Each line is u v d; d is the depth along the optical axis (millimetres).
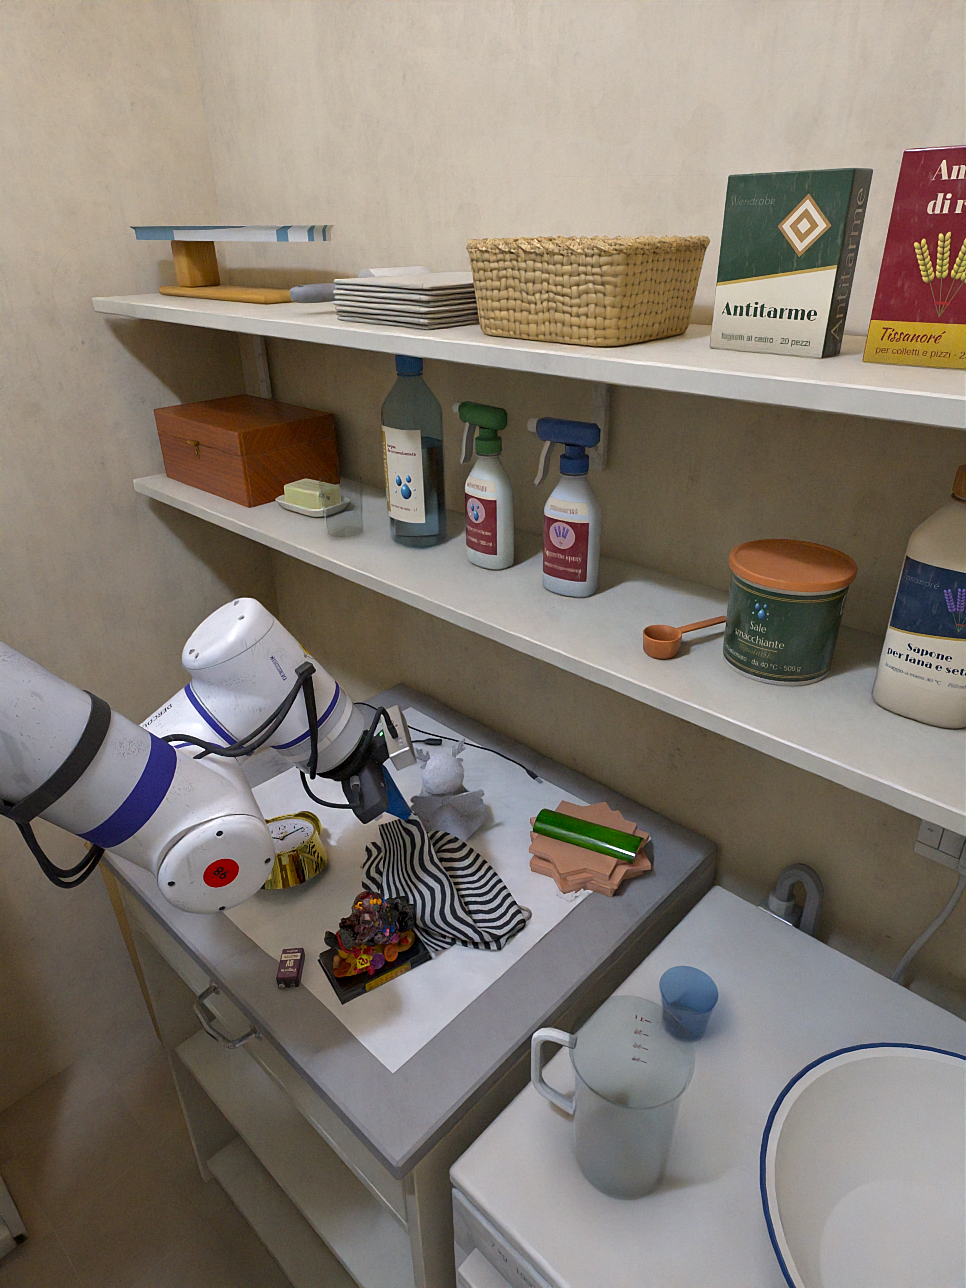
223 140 1429
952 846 927
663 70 877
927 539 696
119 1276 1484
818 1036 939
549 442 965
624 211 962
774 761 1083
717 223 893
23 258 1309
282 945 1026
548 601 1007
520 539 1204
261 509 1345
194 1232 1544
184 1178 1630
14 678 587
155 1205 1588
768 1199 678
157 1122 1731
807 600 770
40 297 1342
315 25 1193
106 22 1296
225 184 1468
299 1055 892
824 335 686
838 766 703
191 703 821
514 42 985
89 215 1358
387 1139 810
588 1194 791
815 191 655
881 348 661
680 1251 748
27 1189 1619
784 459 931
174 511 1623
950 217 603
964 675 716
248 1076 1396
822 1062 785
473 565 1115
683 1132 843
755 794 1123
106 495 1517
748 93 828
